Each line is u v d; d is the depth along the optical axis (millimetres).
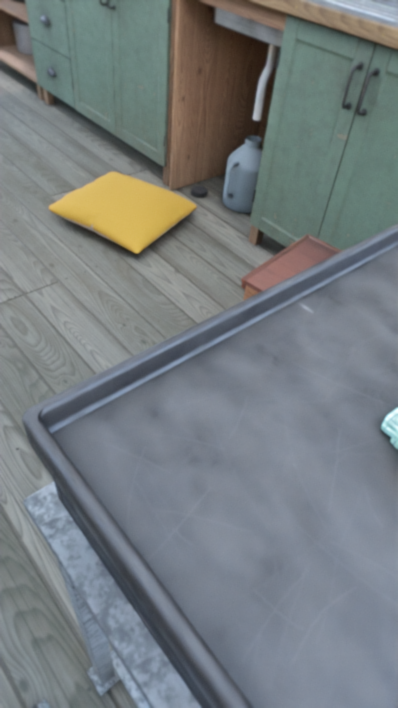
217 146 2442
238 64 2219
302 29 1498
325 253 1491
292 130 1690
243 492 342
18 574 1096
